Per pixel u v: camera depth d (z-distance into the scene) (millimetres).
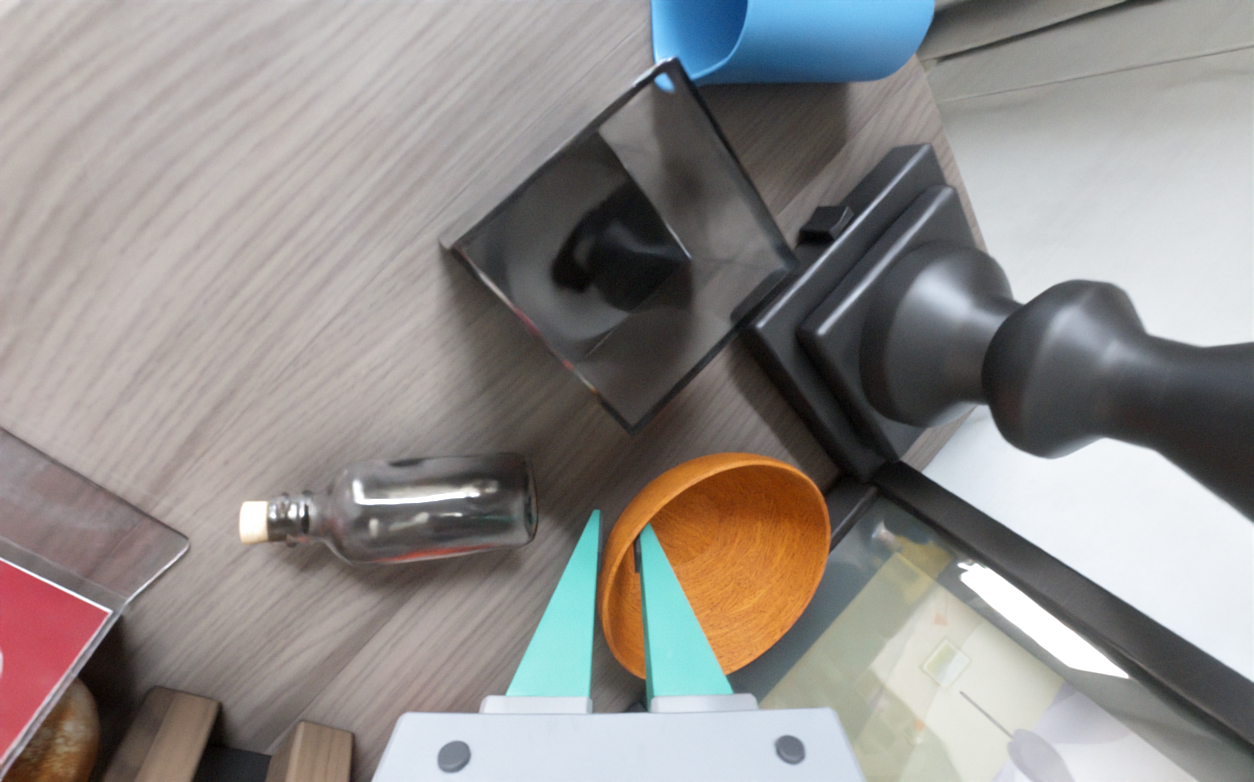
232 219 163
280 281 174
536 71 187
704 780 98
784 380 257
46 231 144
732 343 261
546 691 134
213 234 162
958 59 816
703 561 287
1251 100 420
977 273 223
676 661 148
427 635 240
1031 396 180
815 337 229
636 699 314
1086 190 475
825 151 249
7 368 150
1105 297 177
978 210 553
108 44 138
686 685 139
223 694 208
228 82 152
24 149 137
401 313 194
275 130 161
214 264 165
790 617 268
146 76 143
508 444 228
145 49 142
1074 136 532
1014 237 495
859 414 259
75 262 149
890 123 260
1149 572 273
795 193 250
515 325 214
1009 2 752
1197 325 337
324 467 199
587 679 139
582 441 243
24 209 141
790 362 248
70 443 162
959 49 805
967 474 376
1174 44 524
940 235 239
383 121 172
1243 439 134
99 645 183
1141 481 303
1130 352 168
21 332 149
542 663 143
